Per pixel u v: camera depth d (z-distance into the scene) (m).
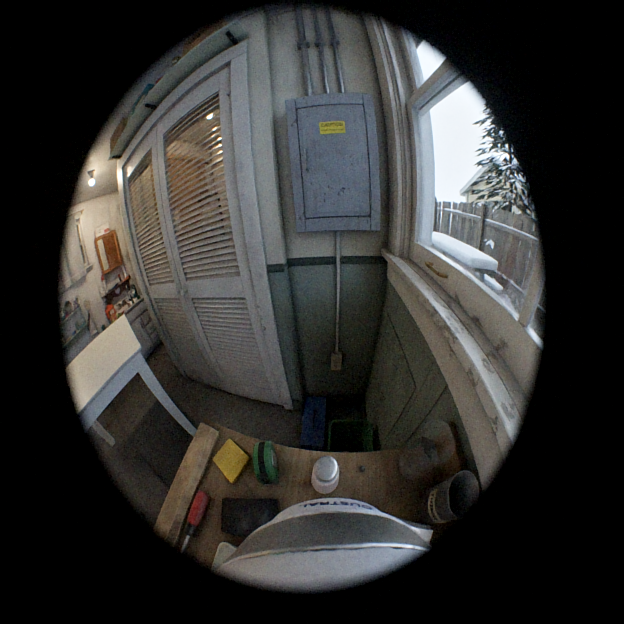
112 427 0.684
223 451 0.273
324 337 0.954
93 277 0.956
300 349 1.028
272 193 0.611
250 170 0.562
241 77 0.367
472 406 0.142
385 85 0.310
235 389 1.310
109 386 0.385
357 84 0.390
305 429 0.976
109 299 1.254
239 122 0.471
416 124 0.305
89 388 0.275
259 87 0.405
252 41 0.275
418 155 0.352
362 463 0.242
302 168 0.531
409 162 0.396
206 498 0.168
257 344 0.986
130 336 0.681
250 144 0.515
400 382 0.503
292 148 0.504
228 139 0.524
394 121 0.355
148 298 1.058
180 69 0.266
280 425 1.121
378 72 0.310
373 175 0.495
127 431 0.754
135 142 0.479
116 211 1.227
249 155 0.534
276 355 0.963
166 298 1.042
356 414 1.120
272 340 0.915
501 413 0.068
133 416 0.923
